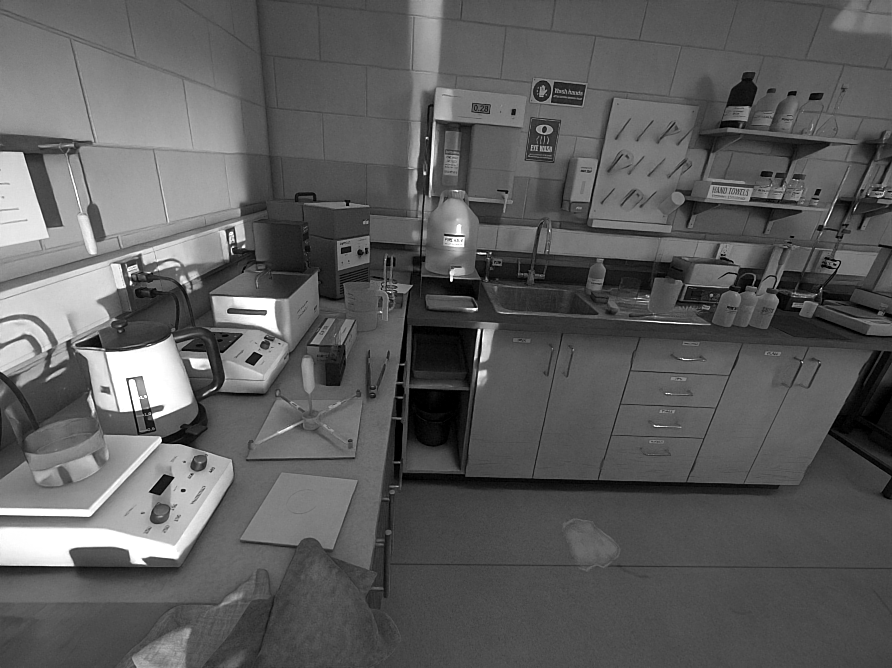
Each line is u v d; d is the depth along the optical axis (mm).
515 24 1724
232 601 489
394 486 1429
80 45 836
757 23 1767
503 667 1234
